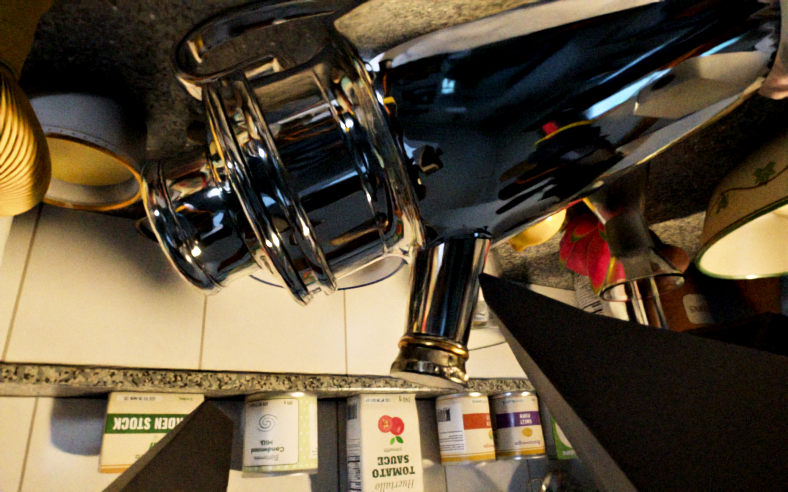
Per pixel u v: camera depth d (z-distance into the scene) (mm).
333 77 163
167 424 419
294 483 503
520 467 668
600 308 571
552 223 377
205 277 176
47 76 280
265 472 432
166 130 337
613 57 161
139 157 308
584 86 159
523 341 63
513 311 73
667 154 410
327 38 171
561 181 174
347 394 522
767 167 338
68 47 262
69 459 410
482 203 163
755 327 276
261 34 266
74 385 370
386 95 148
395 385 522
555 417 77
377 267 481
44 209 411
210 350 442
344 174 159
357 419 516
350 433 525
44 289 389
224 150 149
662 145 194
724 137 391
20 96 192
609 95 164
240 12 236
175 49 226
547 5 159
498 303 80
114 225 438
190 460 99
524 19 156
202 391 436
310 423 469
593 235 463
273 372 466
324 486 518
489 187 160
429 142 150
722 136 389
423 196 156
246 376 443
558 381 50
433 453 604
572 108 160
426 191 155
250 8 237
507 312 74
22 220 399
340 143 158
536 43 155
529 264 643
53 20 245
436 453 606
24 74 277
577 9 160
